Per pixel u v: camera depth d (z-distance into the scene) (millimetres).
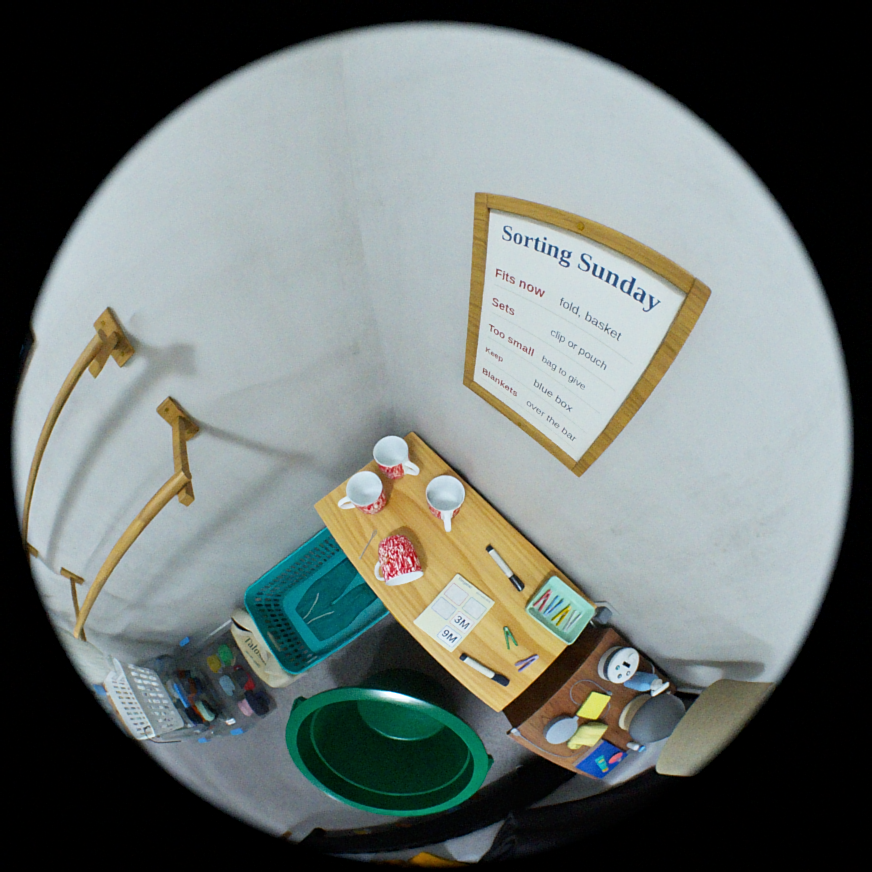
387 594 536
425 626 489
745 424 115
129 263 116
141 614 389
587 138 77
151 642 453
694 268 97
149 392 269
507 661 440
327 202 299
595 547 417
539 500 491
